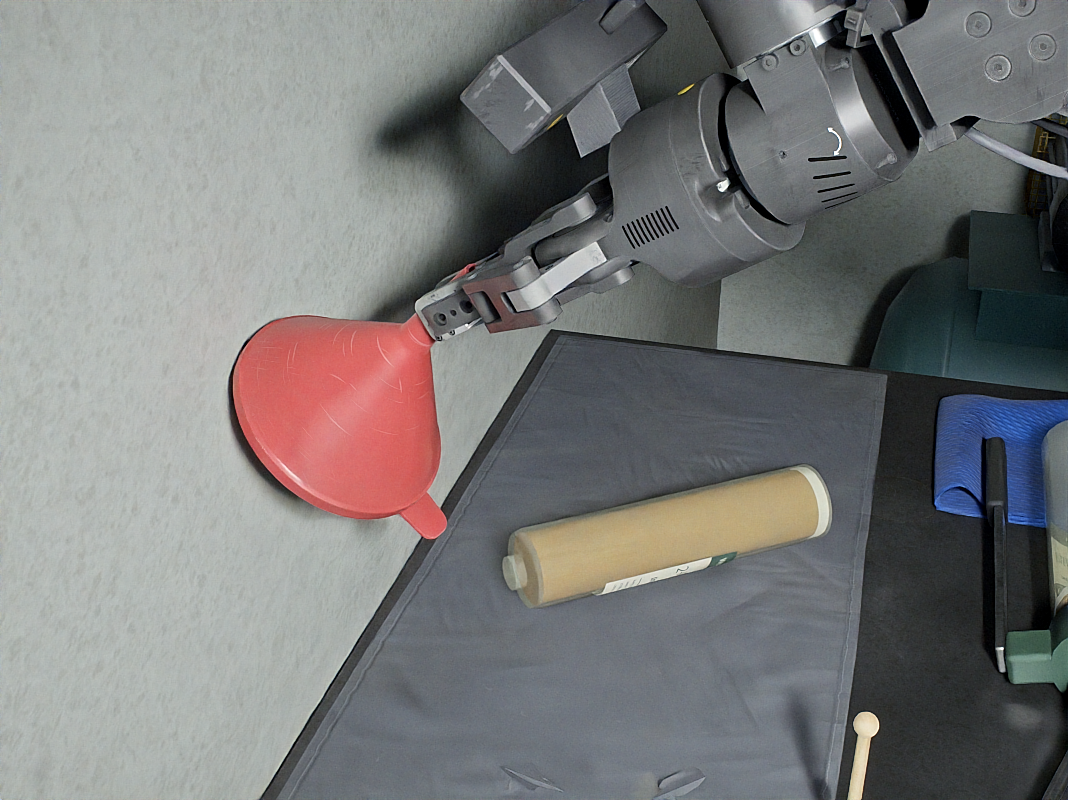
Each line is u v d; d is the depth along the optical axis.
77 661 0.626
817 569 1.039
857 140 0.535
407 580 1.026
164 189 0.646
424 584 1.020
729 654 0.954
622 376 1.300
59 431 0.589
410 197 0.964
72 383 0.594
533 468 1.159
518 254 0.628
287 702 0.868
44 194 0.557
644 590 1.015
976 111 0.500
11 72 0.527
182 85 0.650
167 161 0.646
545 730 0.888
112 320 0.618
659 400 1.261
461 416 1.147
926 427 1.224
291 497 0.833
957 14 0.491
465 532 1.078
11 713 0.582
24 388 0.561
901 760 0.868
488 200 1.142
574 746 0.876
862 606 1.003
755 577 1.030
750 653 0.955
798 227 0.596
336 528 0.910
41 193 0.555
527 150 1.236
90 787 0.652
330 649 0.928
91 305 0.600
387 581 1.022
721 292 2.696
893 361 2.118
